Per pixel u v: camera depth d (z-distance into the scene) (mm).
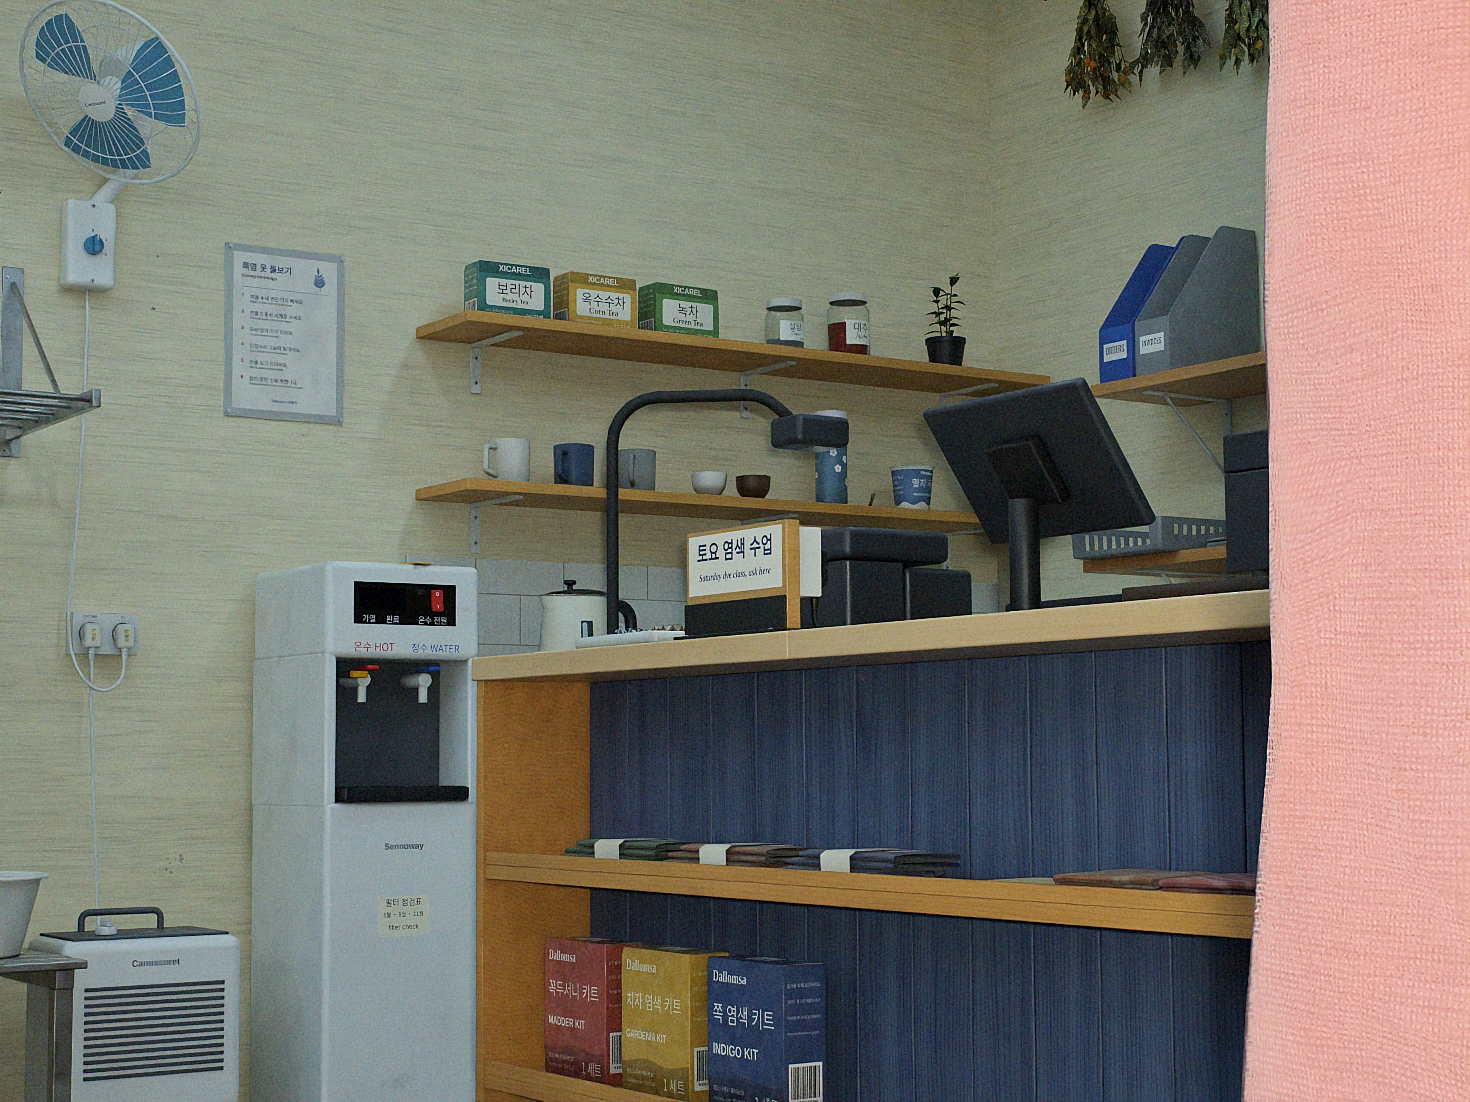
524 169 4787
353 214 4563
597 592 4435
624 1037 2770
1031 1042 2329
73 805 4168
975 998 2402
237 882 4328
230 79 4440
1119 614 2021
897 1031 2506
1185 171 4964
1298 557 609
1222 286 4711
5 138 4190
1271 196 619
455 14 4724
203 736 4313
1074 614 2068
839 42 5271
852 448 5205
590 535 4809
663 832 2907
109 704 4218
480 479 4423
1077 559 5190
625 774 2987
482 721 2982
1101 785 2261
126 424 4275
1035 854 2336
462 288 4686
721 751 2808
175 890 4261
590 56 4897
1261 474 2395
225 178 4420
